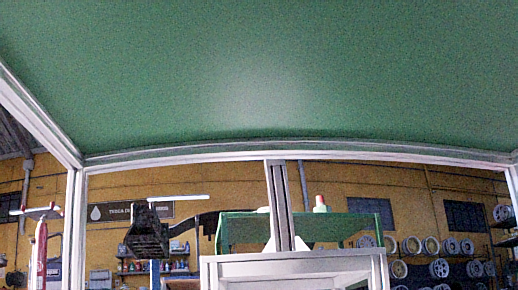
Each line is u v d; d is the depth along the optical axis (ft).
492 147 1.799
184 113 1.954
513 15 0.755
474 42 0.968
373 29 1.088
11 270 22.033
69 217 2.402
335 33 1.168
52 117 1.900
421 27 0.993
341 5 0.997
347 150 2.083
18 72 1.441
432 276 18.251
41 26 1.155
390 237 18.355
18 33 1.171
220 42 1.325
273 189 2.931
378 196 19.954
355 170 20.336
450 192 19.323
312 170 20.656
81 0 1.041
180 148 2.330
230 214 5.552
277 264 2.291
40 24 1.142
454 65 1.155
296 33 1.213
